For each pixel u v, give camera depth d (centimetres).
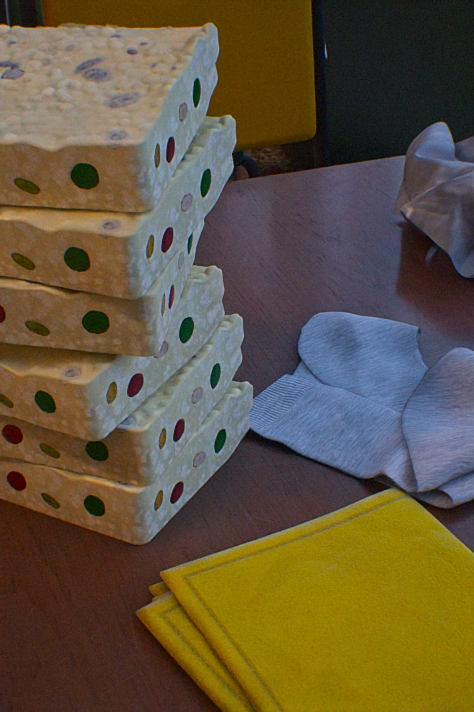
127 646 60.5
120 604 63.1
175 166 60.5
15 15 170.4
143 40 63.3
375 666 57.9
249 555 64.8
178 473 68.4
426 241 97.7
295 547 65.3
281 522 68.4
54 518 69.2
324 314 86.2
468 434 71.0
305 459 73.3
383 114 252.3
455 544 65.1
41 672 59.2
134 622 61.9
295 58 141.4
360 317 84.8
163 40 63.3
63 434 65.7
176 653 59.2
